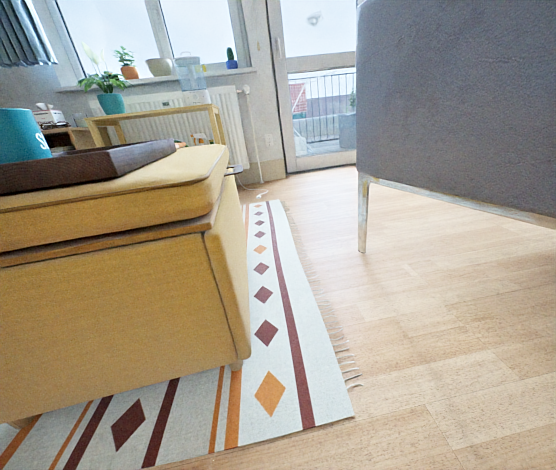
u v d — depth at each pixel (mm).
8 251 338
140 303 367
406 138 557
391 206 1251
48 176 302
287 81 1976
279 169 2095
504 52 361
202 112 1741
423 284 687
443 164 494
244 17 1711
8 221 289
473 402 408
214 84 1793
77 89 1635
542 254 750
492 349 489
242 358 454
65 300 341
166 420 433
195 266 362
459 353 490
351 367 489
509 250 788
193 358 429
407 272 745
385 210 1212
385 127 605
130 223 321
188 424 423
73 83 1781
